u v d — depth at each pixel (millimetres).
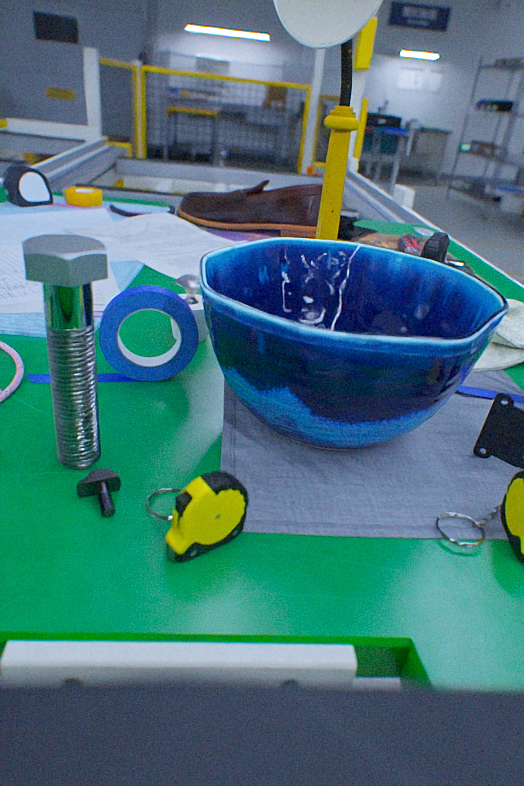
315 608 283
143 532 319
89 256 294
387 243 1034
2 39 7839
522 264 4425
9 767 80
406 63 8354
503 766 86
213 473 301
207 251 862
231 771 82
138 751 83
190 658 253
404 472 394
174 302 447
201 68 8235
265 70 8292
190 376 493
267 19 7992
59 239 309
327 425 359
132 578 289
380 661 276
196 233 945
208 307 362
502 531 348
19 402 428
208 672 254
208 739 86
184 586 287
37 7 7686
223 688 93
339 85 8441
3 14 7705
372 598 292
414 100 8598
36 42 7876
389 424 360
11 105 8189
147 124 8521
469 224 5777
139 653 253
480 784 84
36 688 90
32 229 862
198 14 7919
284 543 322
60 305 306
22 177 964
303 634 269
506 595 304
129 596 279
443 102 8635
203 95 8404
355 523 341
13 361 486
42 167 1504
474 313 415
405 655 275
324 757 85
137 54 8007
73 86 8115
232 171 2081
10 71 7987
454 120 8766
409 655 273
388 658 276
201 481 294
